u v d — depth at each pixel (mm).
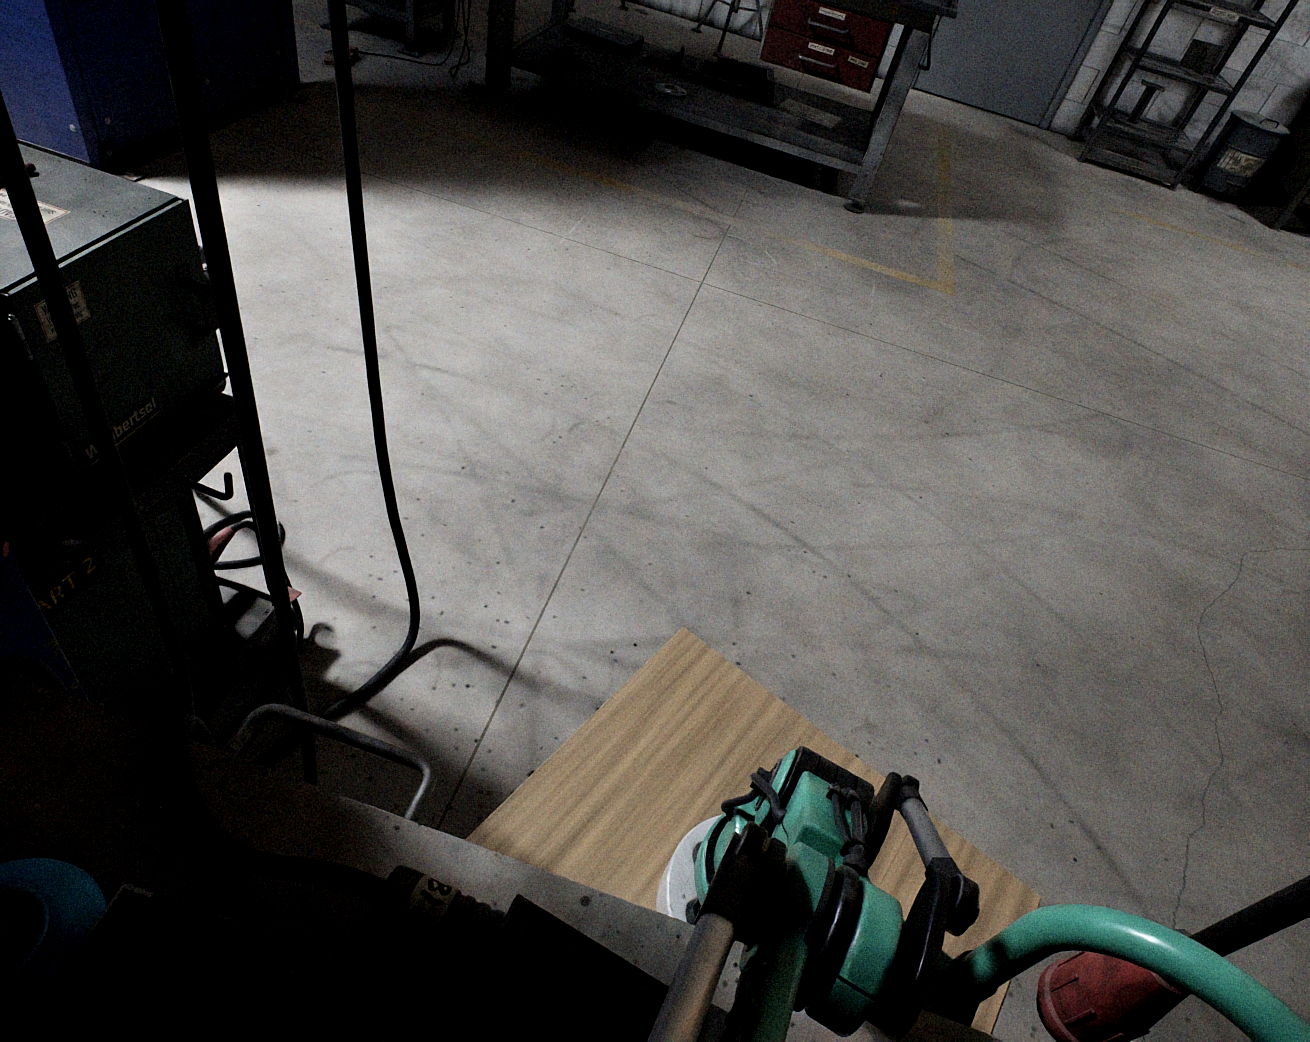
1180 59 5027
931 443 2560
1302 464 2947
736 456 2316
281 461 1950
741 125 3693
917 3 3138
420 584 1778
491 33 3709
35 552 919
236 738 537
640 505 2094
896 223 3773
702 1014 271
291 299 2414
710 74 4142
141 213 938
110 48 2567
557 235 3027
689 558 1997
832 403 2606
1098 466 2662
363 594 1729
